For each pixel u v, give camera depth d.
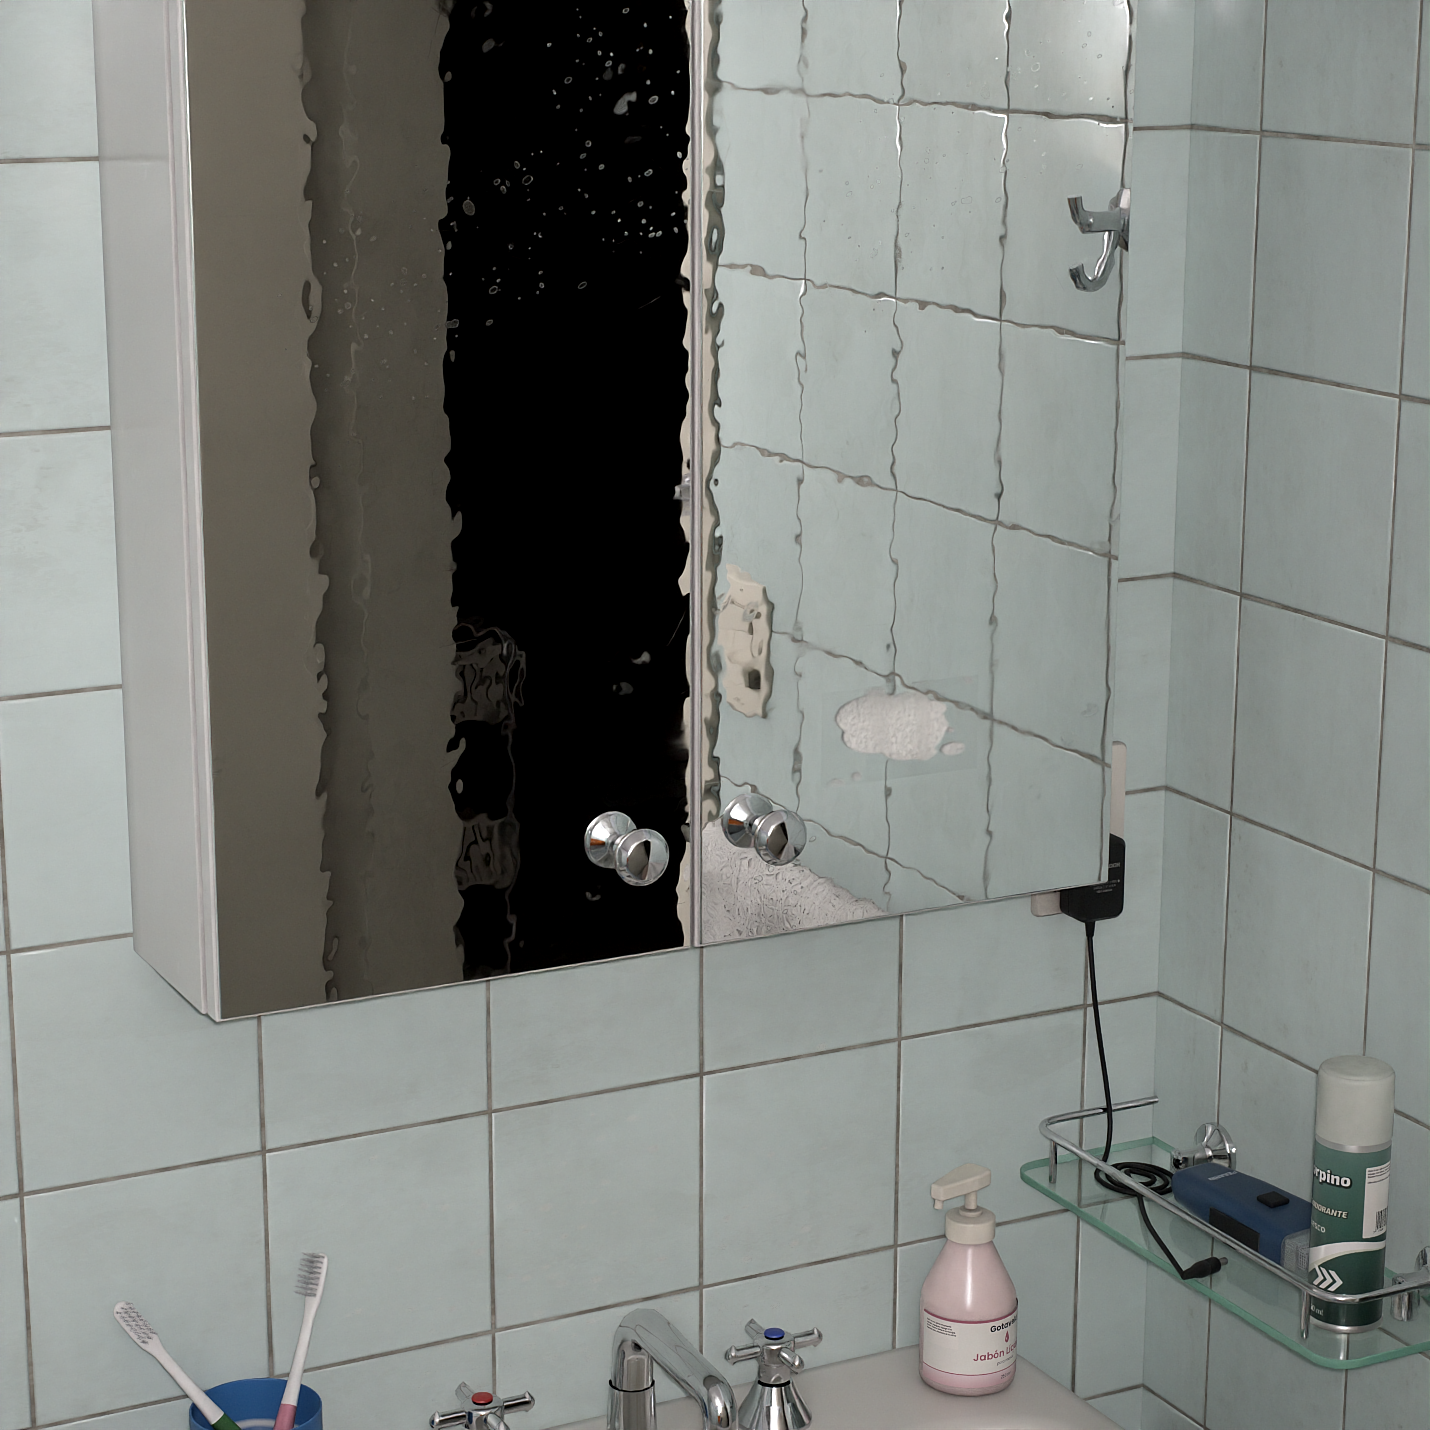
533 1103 2.037
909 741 1.926
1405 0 1.902
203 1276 1.954
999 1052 2.201
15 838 1.837
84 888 1.863
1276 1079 2.139
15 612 1.808
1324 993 2.081
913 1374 2.170
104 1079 1.895
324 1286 1.995
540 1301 2.071
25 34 1.740
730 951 2.081
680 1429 2.089
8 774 1.827
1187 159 2.112
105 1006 1.885
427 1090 1.998
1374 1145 1.911
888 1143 2.174
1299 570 2.055
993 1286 2.125
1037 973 2.202
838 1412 2.114
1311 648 2.053
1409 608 1.961
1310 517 2.039
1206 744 2.168
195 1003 1.784
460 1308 2.044
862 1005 2.139
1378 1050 2.036
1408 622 1.963
